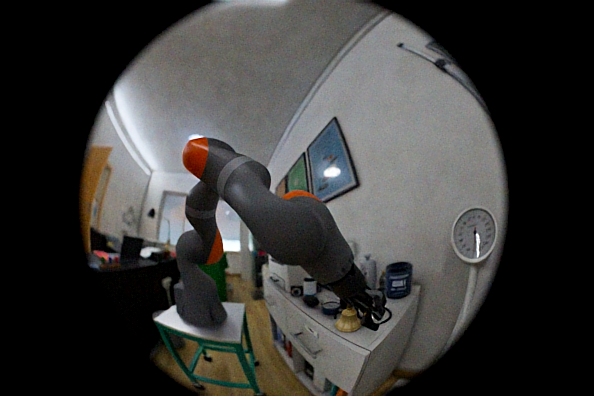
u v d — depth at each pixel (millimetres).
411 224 417
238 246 3572
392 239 498
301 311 368
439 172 293
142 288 312
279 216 173
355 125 765
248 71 1077
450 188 245
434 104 225
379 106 555
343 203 855
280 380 226
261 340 697
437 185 306
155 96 738
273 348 596
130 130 890
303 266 211
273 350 568
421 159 374
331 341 191
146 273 430
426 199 358
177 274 991
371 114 625
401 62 267
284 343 548
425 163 356
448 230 241
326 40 653
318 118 1238
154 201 2446
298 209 175
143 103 660
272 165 2915
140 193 2014
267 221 177
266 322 1042
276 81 1305
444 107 177
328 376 118
